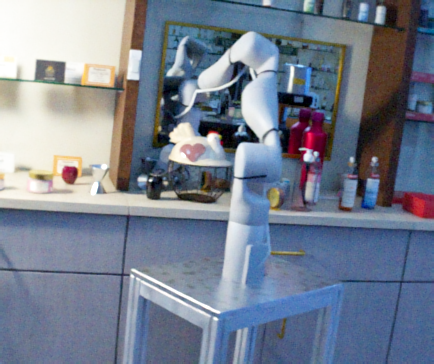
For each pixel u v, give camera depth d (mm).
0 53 2109
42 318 1869
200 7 2243
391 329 2172
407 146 2543
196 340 2002
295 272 1736
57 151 2217
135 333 1607
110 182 2147
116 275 1904
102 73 2006
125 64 2026
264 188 1653
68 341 1901
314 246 2039
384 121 2292
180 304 1481
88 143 2238
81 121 2218
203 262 1731
